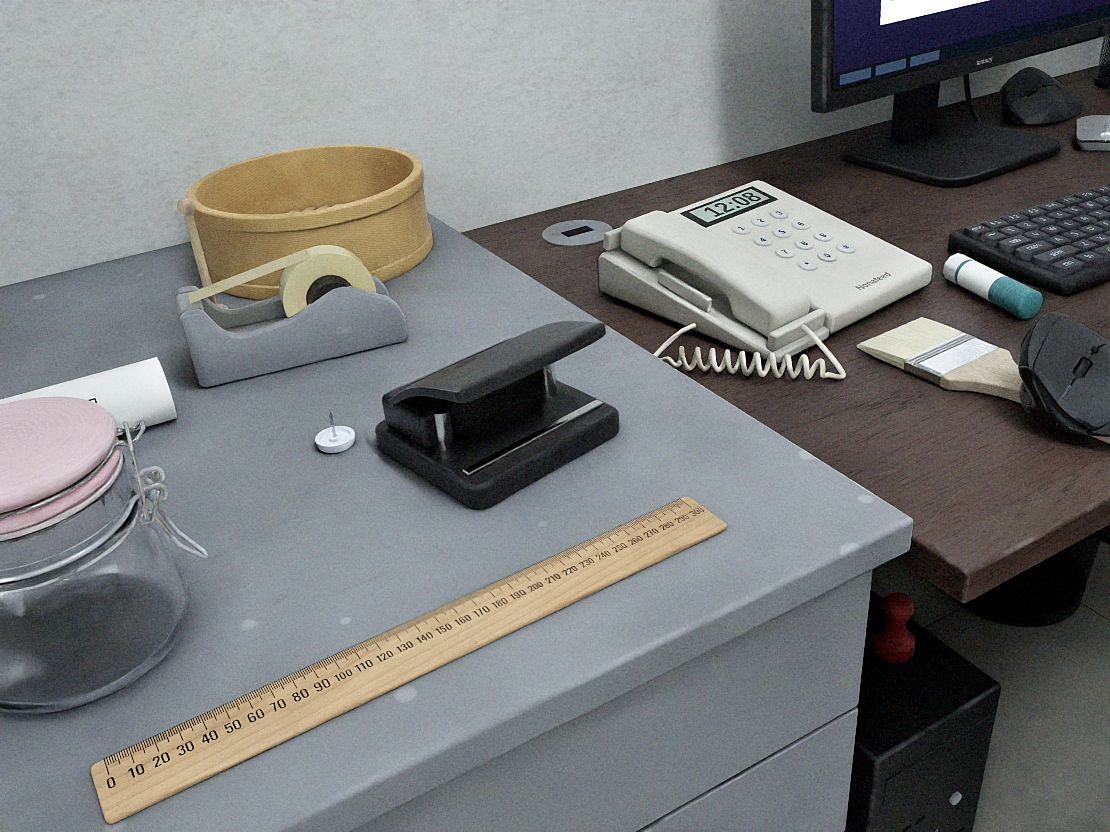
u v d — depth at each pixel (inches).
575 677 17.67
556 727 18.51
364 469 23.86
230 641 19.07
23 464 16.35
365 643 18.60
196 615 19.78
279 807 15.74
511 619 18.89
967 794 42.12
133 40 34.78
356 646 18.55
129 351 30.33
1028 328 32.72
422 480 23.30
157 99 35.91
